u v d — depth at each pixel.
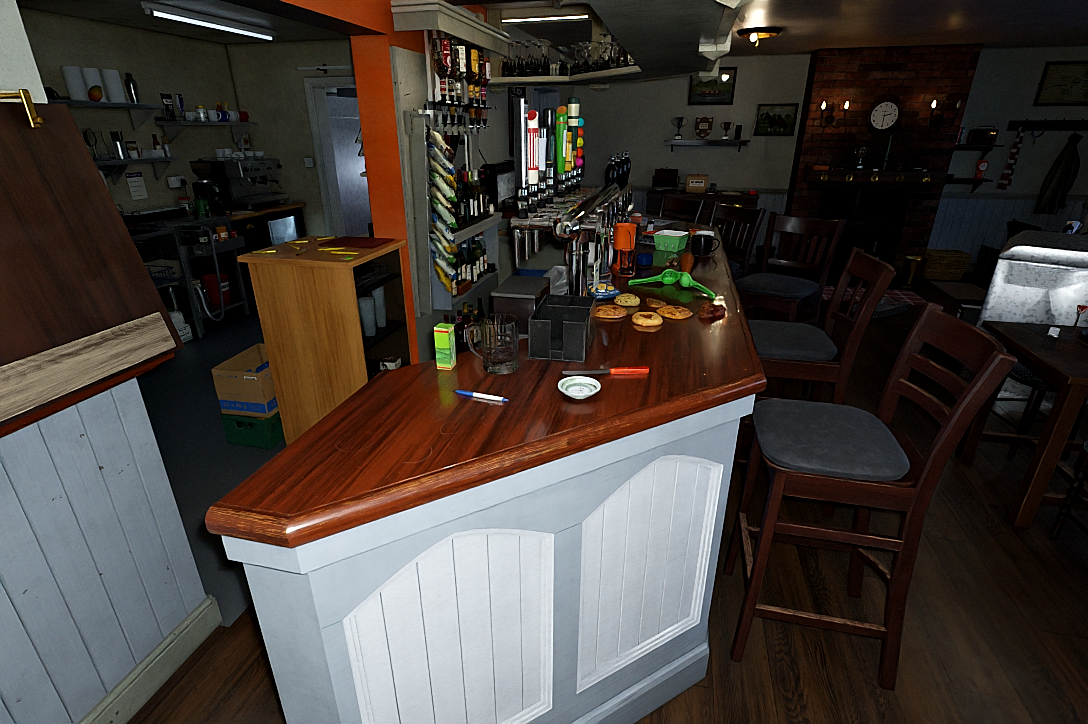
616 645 1.510
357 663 1.050
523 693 1.371
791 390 3.707
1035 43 5.453
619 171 2.566
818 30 4.689
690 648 1.694
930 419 3.334
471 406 1.190
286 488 0.920
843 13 3.993
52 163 1.239
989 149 5.979
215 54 5.225
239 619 1.987
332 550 0.904
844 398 2.290
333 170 5.709
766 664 1.815
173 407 3.504
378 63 2.673
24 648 1.354
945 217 6.454
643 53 2.256
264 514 0.857
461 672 1.227
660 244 2.694
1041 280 3.324
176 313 4.499
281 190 5.785
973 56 5.489
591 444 1.102
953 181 6.282
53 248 1.217
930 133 5.819
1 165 1.147
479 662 1.247
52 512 1.389
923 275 6.441
